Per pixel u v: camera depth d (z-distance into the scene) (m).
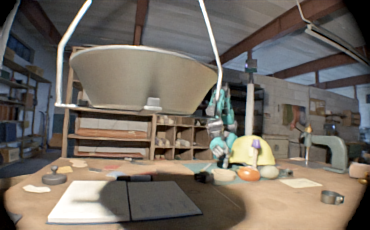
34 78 4.016
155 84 0.226
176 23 3.279
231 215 0.407
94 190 0.462
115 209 0.372
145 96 0.232
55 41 3.716
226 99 1.132
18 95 3.468
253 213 0.418
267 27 3.079
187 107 0.276
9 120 2.820
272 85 3.643
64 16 3.060
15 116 3.016
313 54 3.969
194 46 4.242
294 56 4.241
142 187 0.536
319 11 2.010
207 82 0.279
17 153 3.099
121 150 2.693
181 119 2.994
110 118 2.658
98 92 0.241
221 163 0.998
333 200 0.447
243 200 0.499
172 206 0.424
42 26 2.997
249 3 2.525
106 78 0.224
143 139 2.233
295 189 0.595
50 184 0.483
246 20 2.987
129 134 2.219
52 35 3.510
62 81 5.839
